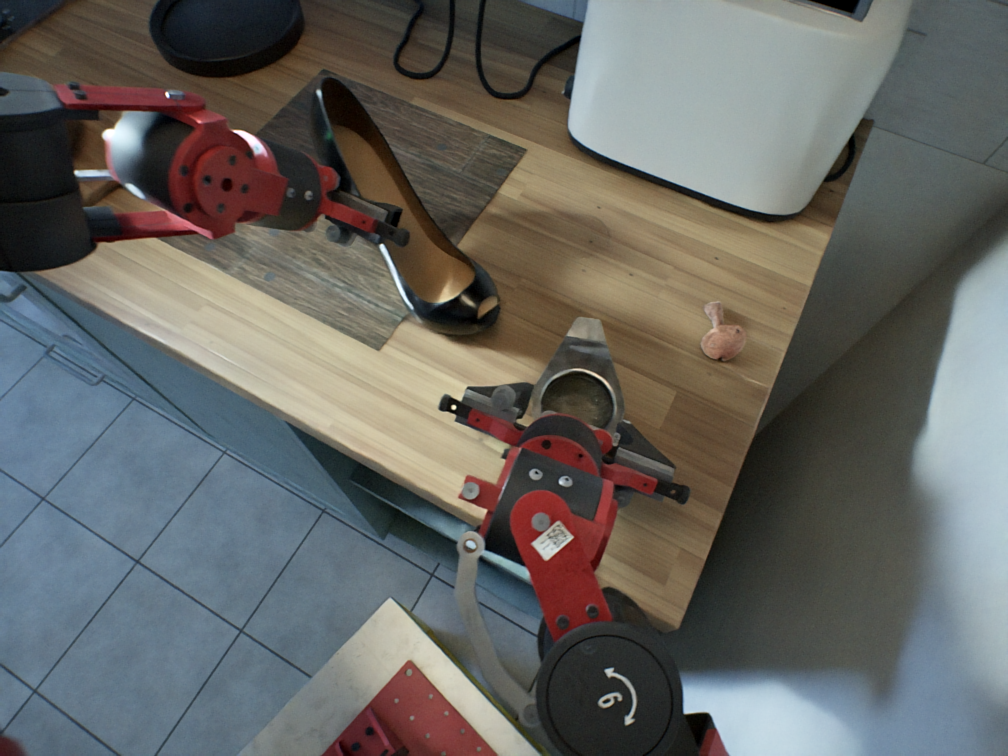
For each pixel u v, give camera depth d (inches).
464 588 10.97
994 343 22.02
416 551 53.18
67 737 46.67
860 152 25.57
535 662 49.26
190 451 57.21
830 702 21.09
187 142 11.96
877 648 19.94
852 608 22.73
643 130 22.58
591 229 23.61
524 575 33.79
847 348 38.60
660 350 21.19
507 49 28.45
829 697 21.30
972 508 18.66
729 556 42.11
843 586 24.22
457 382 20.59
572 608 10.36
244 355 21.01
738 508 46.04
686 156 22.59
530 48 28.49
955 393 23.00
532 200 24.26
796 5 17.86
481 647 10.84
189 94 12.69
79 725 47.04
